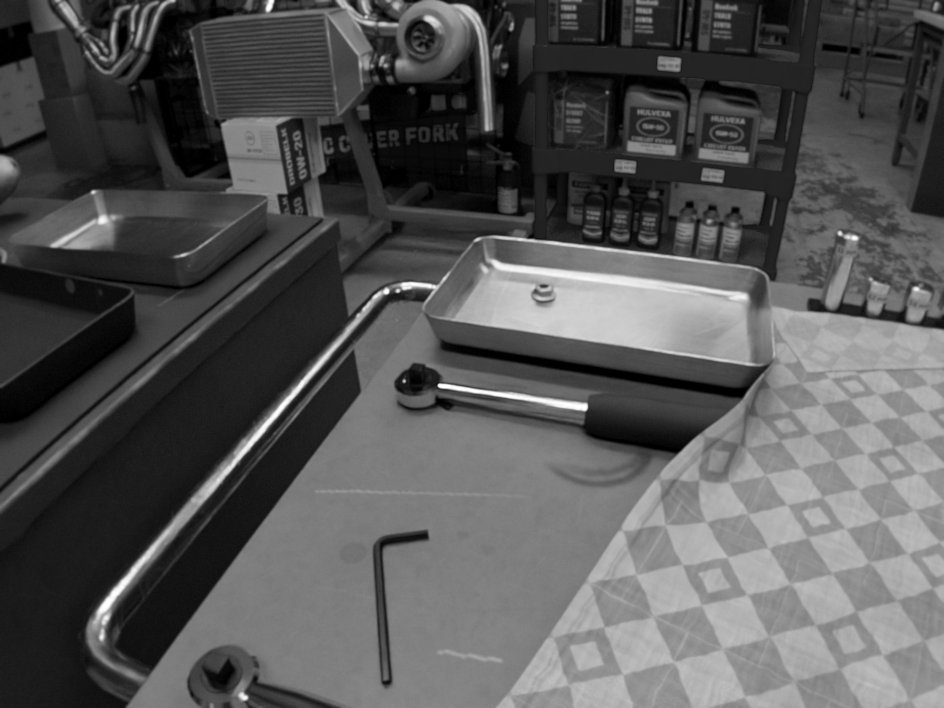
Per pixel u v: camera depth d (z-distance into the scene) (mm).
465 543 331
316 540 336
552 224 2629
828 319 477
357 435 405
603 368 452
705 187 3145
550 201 3031
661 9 1906
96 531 413
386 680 265
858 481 347
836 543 313
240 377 550
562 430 401
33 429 387
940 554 298
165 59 2668
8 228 699
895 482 343
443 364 464
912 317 464
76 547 396
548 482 365
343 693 264
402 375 429
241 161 1988
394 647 283
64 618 390
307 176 2070
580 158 2249
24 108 4824
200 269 532
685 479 343
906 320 469
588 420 384
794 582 296
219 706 244
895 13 4263
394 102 2291
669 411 369
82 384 427
